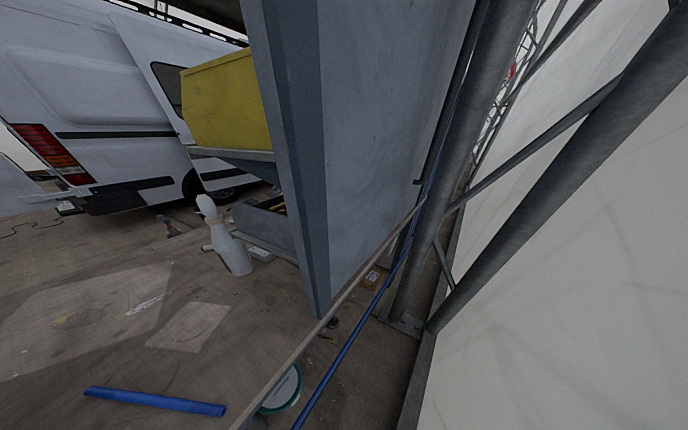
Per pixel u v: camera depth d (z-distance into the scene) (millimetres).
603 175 361
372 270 1219
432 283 1407
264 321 357
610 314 240
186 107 212
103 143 1741
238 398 254
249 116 170
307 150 154
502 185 1123
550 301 347
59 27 1420
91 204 1833
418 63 295
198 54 1964
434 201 572
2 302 405
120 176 1908
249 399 253
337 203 255
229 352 307
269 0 97
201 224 2357
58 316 372
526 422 285
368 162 285
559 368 273
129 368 288
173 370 285
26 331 344
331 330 912
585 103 345
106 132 1724
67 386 268
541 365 304
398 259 1147
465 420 434
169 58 1795
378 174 339
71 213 1991
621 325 223
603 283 269
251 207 268
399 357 951
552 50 903
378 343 1015
